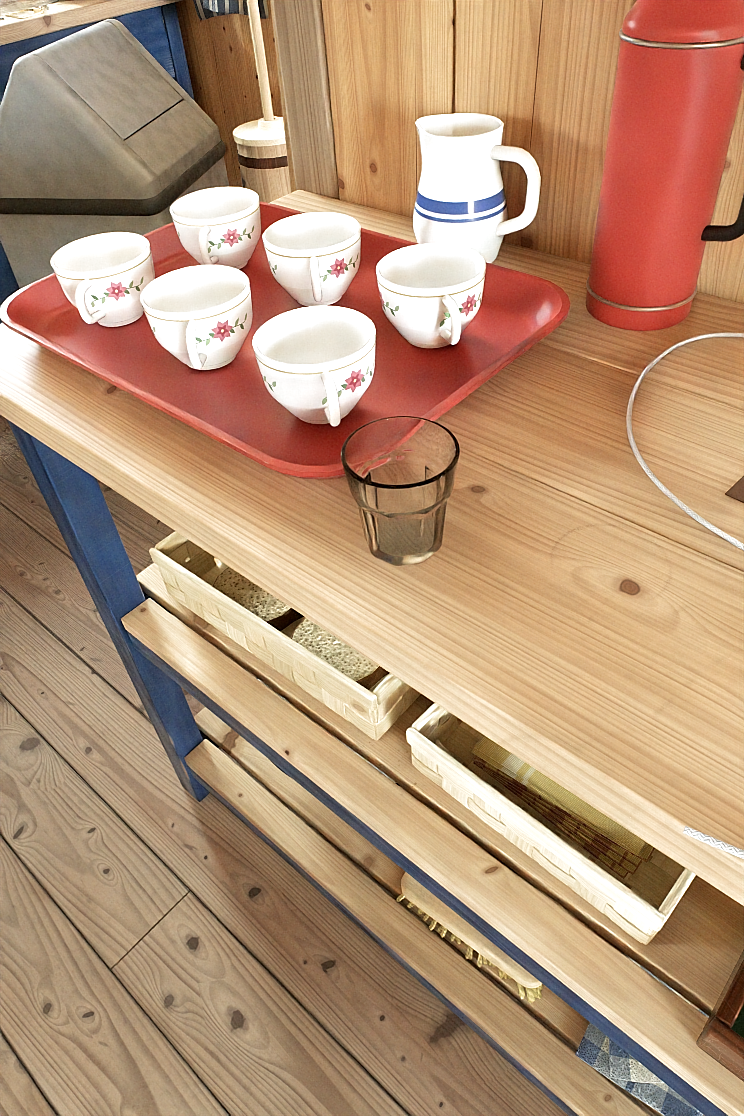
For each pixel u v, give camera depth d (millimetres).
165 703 1024
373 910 934
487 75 669
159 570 864
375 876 971
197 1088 923
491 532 455
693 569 422
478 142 630
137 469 525
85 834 1172
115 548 841
